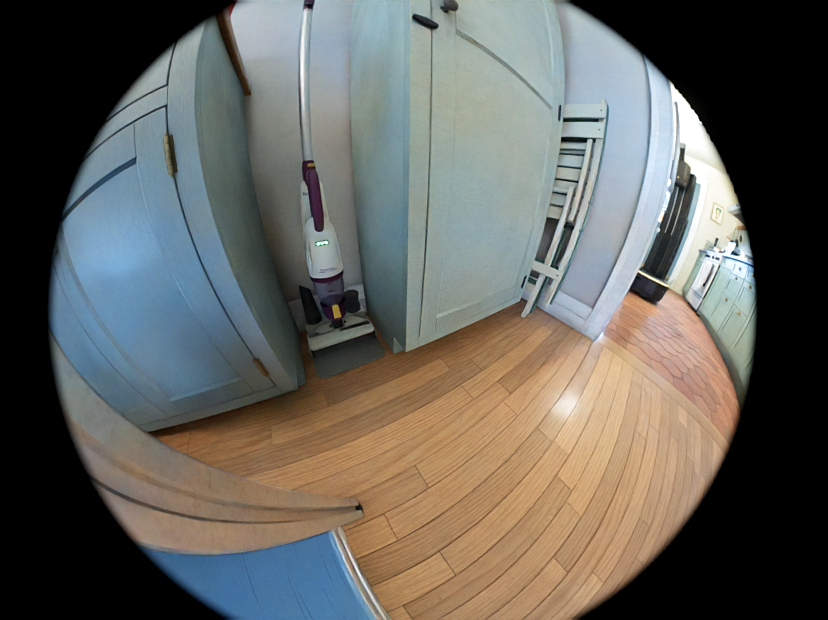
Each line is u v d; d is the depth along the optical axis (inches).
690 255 39.70
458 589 4.48
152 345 6.51
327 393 18.13
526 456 12.11
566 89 12.11
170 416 8.59
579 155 16.59
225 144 6.70
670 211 25.13
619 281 18.30
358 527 8.38
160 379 7.48
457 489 10.72
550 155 14.44
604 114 9.11
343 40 8.38
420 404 17.43
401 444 14.07
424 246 13.45
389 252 15.83
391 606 3.65
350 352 22.86
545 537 6.24
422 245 13.32
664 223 29.10
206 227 6.21
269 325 12.82
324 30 6.68
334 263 16.59
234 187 8.86
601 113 9.35
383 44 5.91
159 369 7.26
